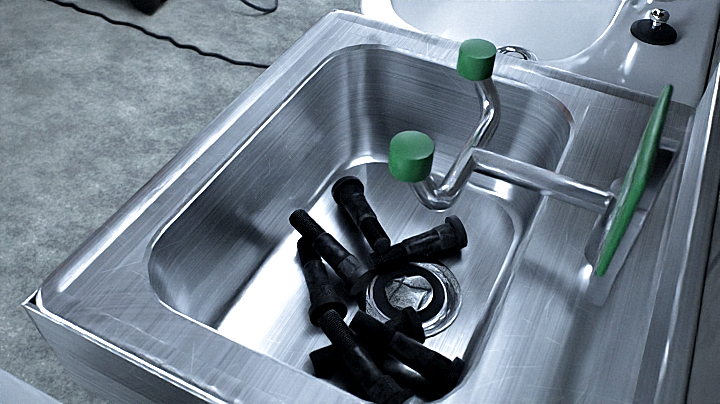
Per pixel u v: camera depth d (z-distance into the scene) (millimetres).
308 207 635
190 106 1964
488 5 1032
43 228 1612
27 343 1383
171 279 468
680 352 329
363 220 585
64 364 457
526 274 424
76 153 1808
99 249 432
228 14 2344
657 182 307
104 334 385
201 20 2312
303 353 524
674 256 399
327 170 660
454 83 602
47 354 1366
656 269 429
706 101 508
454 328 543
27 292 1476
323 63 594
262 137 532
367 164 682
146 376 381
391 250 577
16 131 1870
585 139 521
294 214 580
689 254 374
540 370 375
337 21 640
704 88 653
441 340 535
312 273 553
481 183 655
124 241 438
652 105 554
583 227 454
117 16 2322
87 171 1758
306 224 574
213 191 489
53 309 396
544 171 412
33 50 2162
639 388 356
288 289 568
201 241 493
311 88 584
